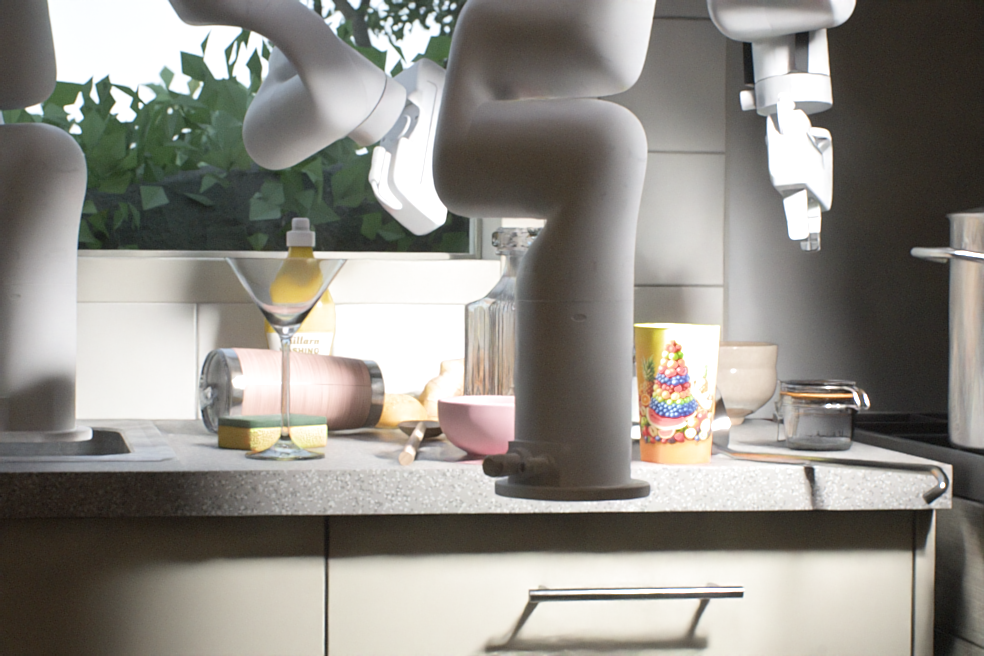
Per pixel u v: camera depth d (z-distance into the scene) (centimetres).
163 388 283.3
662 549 234.6
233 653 227.9
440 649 231.2
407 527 230.3
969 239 238.8
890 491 234.1
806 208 249.0
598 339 199.5
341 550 229.3
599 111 199.7
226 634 227.7
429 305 288.3
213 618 227.4
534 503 228.2
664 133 292.5
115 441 268.1
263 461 232.3
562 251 199.0
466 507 227.1
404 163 259.5
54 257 251.6
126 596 226.0
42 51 250.5
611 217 199.3
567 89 206.0
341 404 264.1
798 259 296.2
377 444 253.1
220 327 284.1
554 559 232.8
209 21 248.2
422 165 262.0
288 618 228.6
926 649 239.5
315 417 247.8
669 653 235.1
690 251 293.5
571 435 199.4
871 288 298.0
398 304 288.2
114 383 282.3
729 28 248.5
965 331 239.6
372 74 258.5
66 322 253.2
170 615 226.7
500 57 205.7
